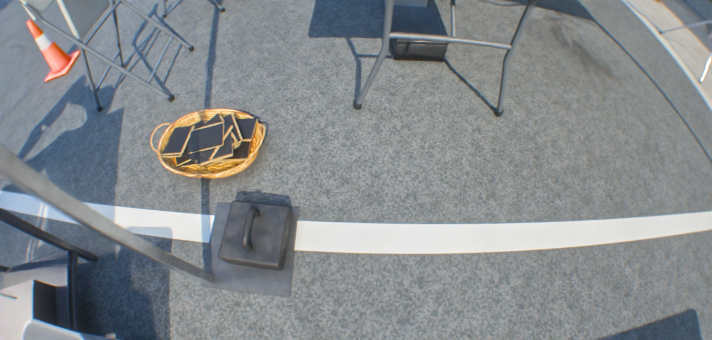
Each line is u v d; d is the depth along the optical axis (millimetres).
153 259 586
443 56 1326
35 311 568
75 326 652
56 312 651
